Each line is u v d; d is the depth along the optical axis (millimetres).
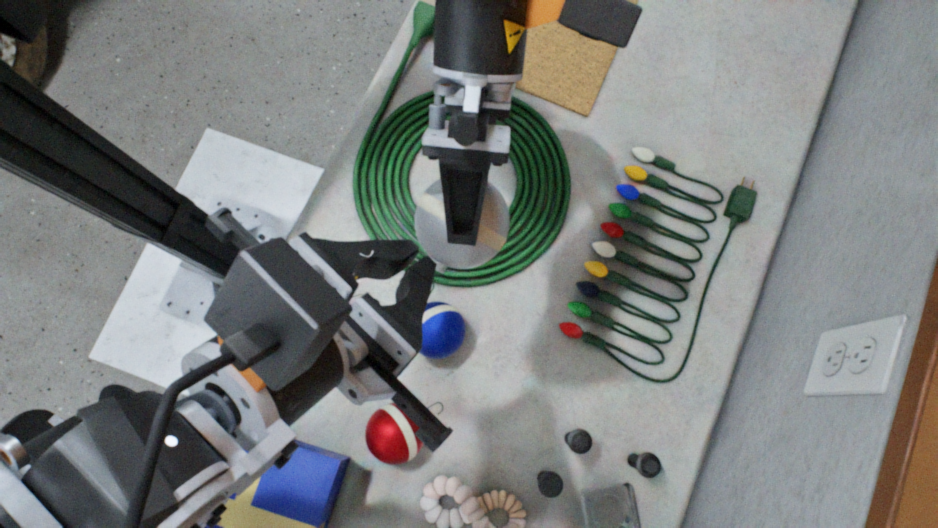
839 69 842
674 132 759
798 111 768
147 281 976
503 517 650
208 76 1587
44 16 391
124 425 212
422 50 781
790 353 630
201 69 1591
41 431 315
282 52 1606
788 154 754
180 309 956
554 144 748
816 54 788
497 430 671
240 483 248
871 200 601
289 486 576
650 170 746
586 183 741
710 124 762
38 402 1387
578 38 784
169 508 203
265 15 1632
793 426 564
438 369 686
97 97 1568
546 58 776
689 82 775
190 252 712
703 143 756
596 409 678
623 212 715
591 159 749
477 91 315
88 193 521
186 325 961
